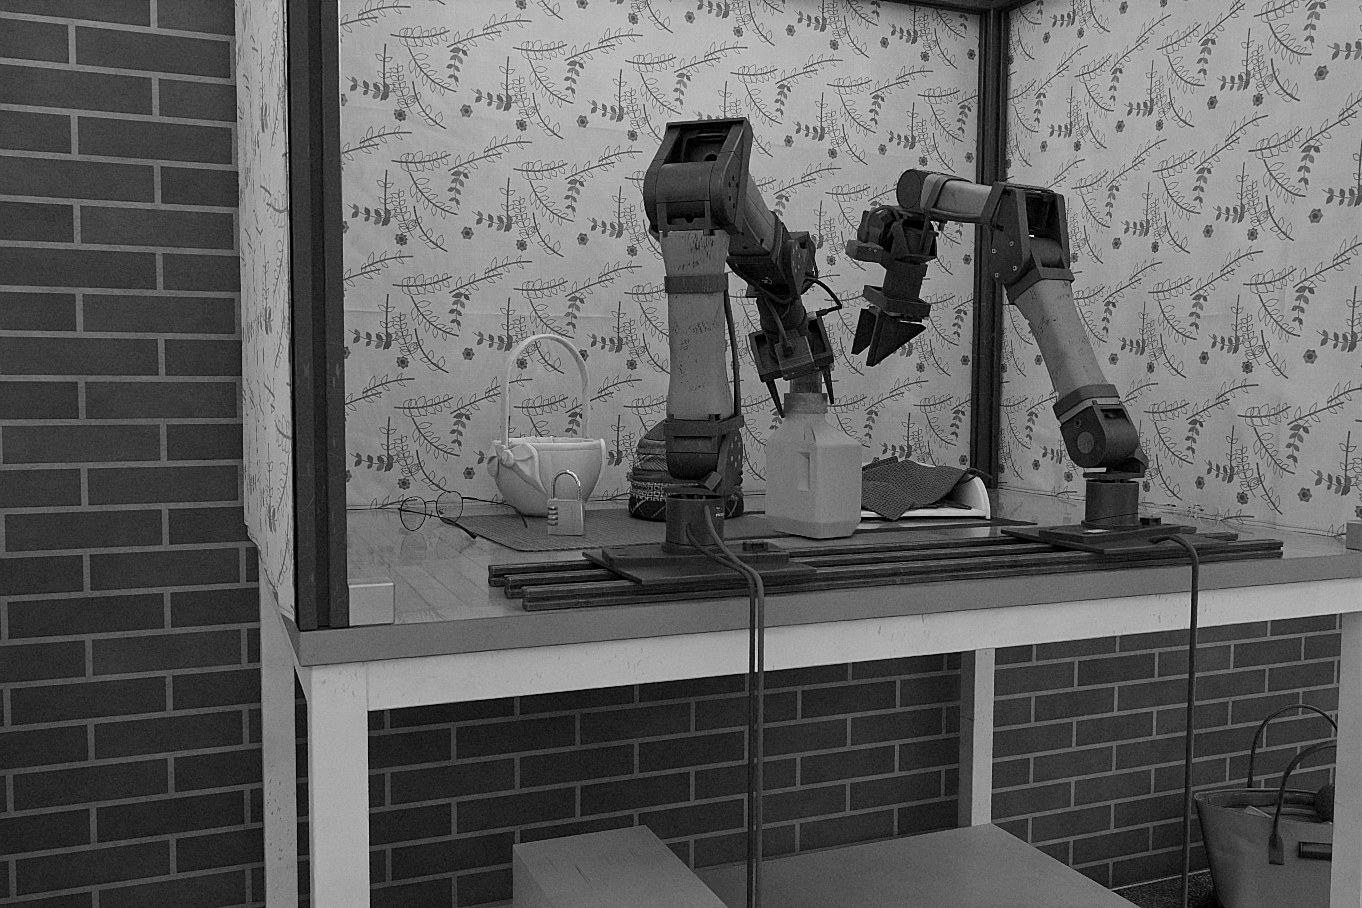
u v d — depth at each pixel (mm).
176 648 1852
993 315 2315
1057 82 2167
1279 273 1734
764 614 1180
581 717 2114
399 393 1926
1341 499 1641
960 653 2416
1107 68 2049
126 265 1791
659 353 2093
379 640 1035
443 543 1534
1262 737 2753
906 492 1911
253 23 1311
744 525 1718
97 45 1758
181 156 1811
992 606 1287
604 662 1128
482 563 1375
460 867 2048
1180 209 1900
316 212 1001
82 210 1764
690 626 1150
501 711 2058
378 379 1914
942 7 2249
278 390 1070
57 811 1803
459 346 1951
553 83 1992
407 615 1078
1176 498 1922
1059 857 2548
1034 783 2509
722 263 1215
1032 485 2250
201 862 1886
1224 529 1728
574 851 1697
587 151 2016
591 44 2008
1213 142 1841
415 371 1931
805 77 2173
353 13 1859
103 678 1816
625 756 2151
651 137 2064
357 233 1885
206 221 1830
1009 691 2469
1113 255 2040
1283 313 1726
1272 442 1751
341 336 1007
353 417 1902
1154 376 1954
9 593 1760
